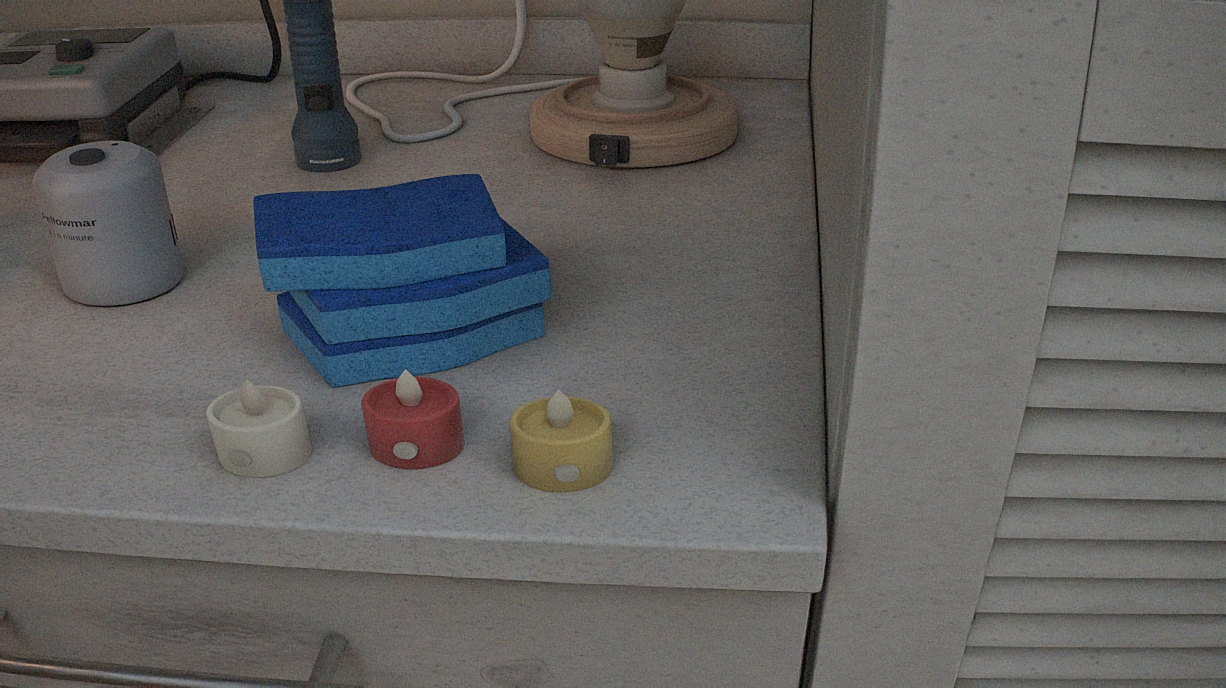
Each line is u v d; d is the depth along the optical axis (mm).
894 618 585
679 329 675
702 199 806
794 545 530
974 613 581
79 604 632
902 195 453
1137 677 604
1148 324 486
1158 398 500
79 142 866
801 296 702
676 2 814
